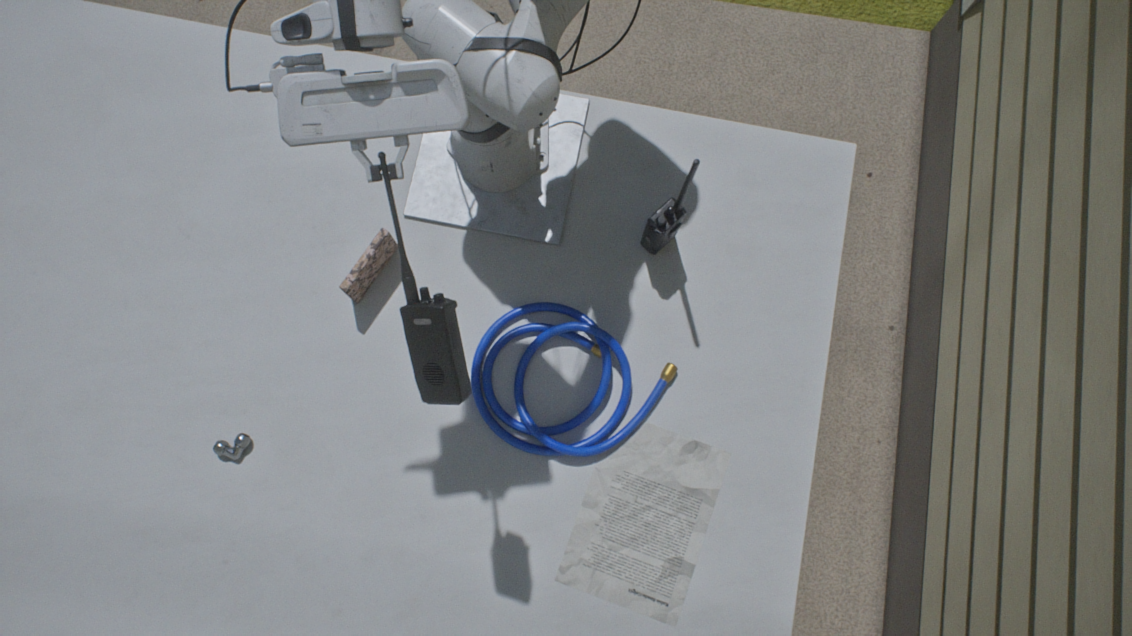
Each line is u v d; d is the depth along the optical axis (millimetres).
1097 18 1497
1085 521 1303
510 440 1333
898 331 2150
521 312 1377
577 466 1340
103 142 1453
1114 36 1444
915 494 1935
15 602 1295
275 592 1299
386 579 1303
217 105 1468
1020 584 1457
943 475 1813
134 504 1326
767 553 1313
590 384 1368
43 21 1500
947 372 1872
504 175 1381
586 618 1292
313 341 1381
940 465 1832
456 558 1310
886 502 2061
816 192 1438
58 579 1302
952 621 1669
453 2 1074
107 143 1453
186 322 1387
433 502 1328
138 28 1498
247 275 1404
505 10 2337
